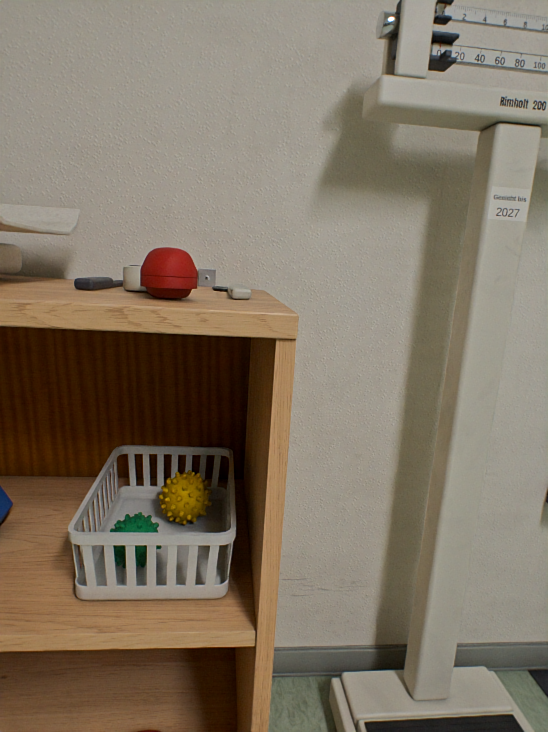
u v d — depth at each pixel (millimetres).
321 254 820
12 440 816
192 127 759
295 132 775
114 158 758
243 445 856
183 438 843
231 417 843
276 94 761
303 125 774
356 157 792
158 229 787
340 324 849
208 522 713
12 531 665
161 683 835
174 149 764
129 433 832
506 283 705
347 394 877
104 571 588
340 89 768
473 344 720
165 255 471
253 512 616
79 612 522
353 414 887
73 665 861
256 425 624
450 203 822
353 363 866
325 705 921
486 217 682
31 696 796
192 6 724
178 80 744
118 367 806
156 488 777
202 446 850
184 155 767
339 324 848
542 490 958
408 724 805
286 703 921
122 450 758
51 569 590
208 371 822
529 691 981
